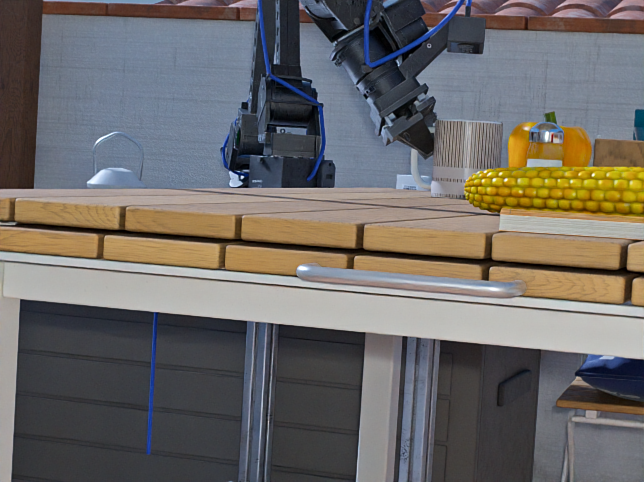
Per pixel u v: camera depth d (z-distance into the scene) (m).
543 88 3.224
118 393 2.935
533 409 3.179
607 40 3.180
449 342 2.736
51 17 3.569
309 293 1.158
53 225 1.232
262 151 2.801
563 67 3.210
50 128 3.579
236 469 2.866
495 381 2.832
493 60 3.254
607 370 2.288
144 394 2.918
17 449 3.006
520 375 2.989
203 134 3.462
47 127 3.582
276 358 2.763
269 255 1.111
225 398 2.868
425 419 2.584
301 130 3.391
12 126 3.468
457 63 3.278
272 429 2.771
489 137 1.952
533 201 1.402
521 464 3.107
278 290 1.165
